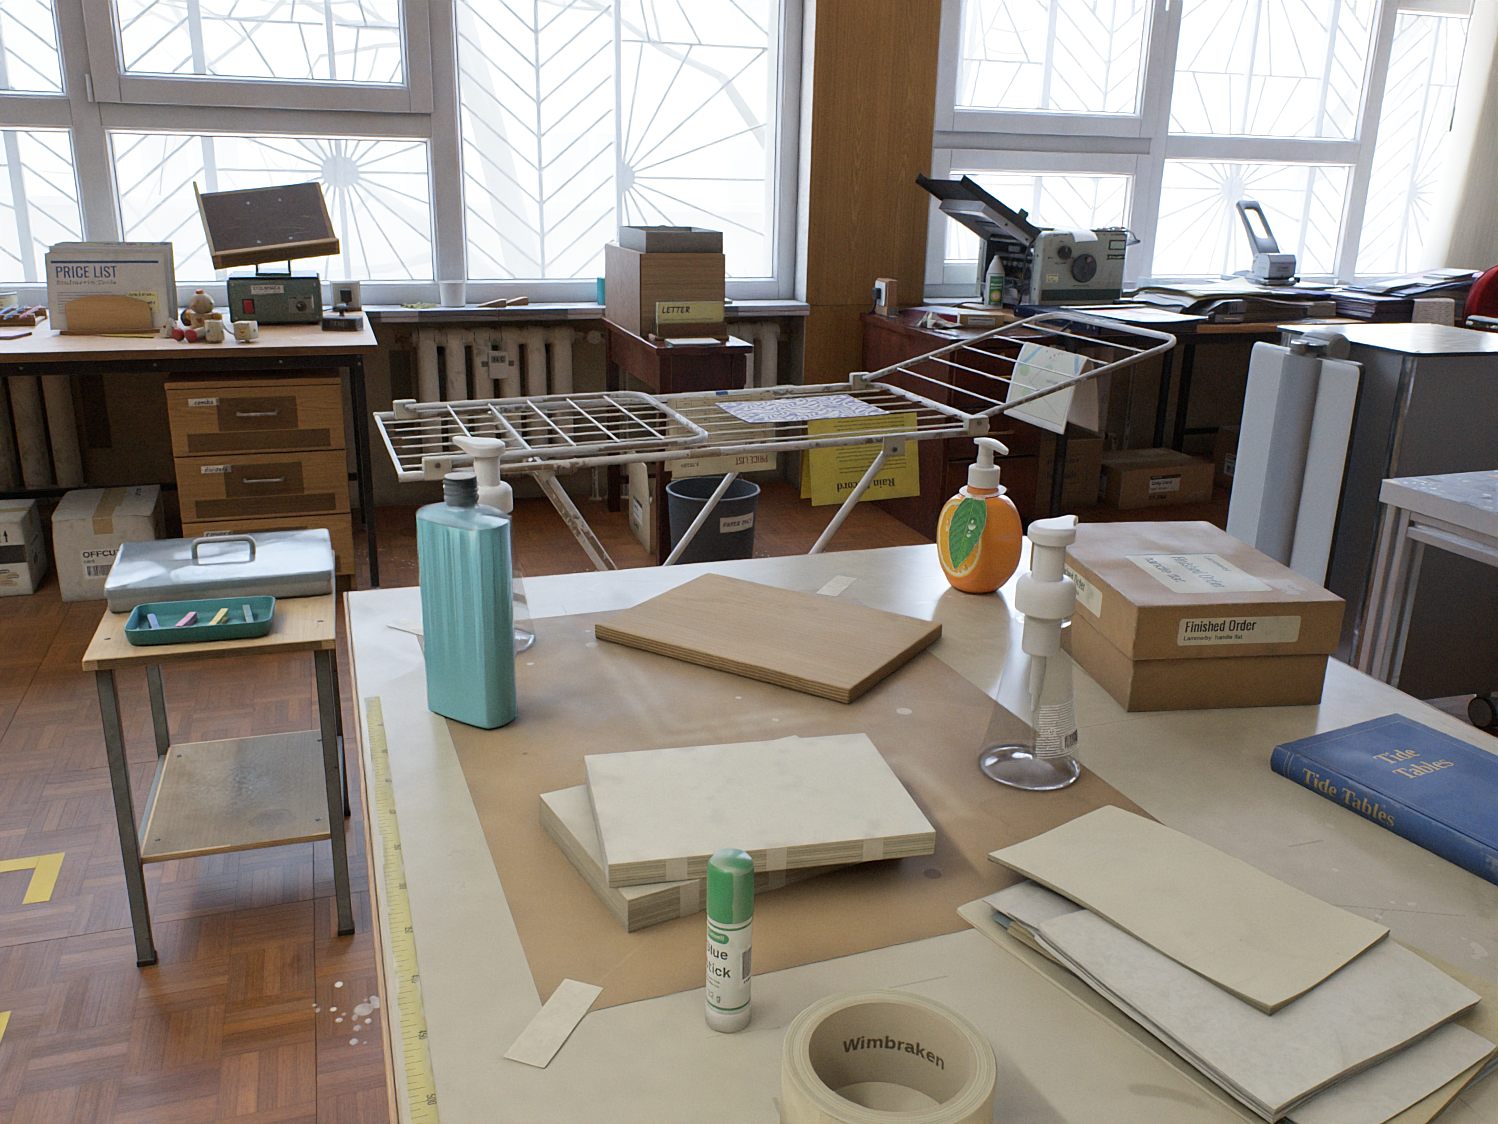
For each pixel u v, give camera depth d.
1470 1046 0.651
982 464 1.344
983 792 0.933
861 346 4.750
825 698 1.092
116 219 3.933
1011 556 1.344
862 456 2.191
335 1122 1.630
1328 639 1.080
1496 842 0.838
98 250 3.508
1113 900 0.759
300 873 2.192
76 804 2.405
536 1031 0.666
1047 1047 0.664
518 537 4.168
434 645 1.020
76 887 2.135
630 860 0.756
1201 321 4.227
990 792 0.934
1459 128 5.283
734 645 1.166
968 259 4.928
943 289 4.922
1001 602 1.347
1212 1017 0.658
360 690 1.088
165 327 3.384
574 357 4.567
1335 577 2.769
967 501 1.341
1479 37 5.169
